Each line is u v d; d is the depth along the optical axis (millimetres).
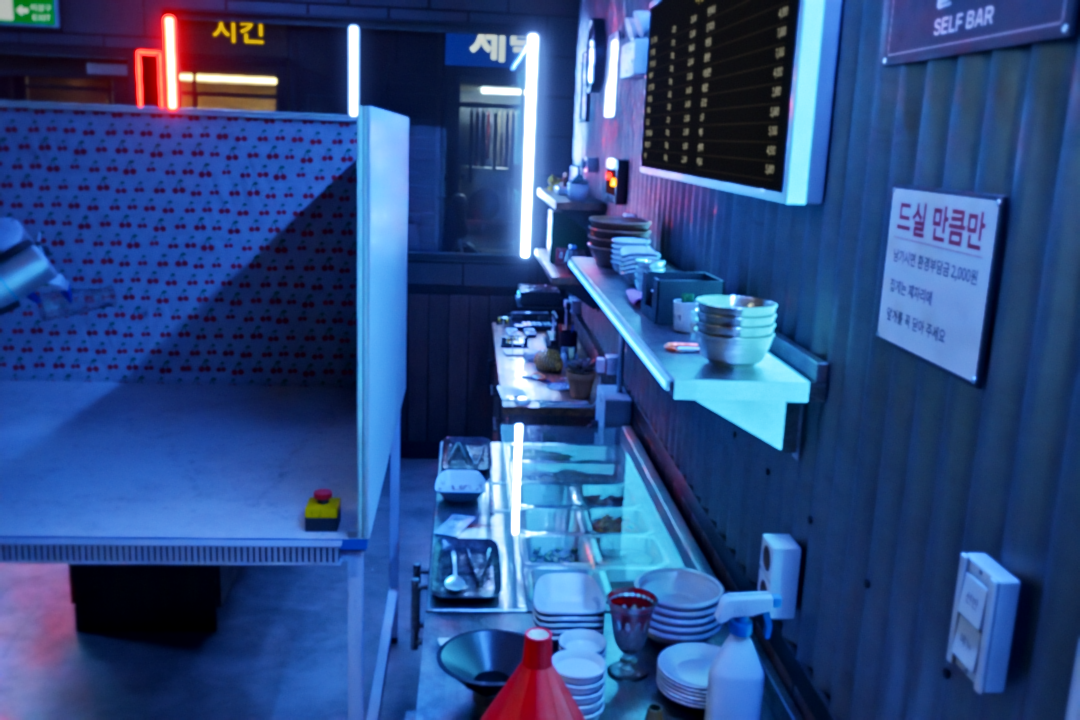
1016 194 997
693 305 1830
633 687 1720
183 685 3233
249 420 2957
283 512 2262
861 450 1369
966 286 1078
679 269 2527
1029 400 965
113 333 3287
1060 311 931
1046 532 959
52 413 2946
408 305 5390
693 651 1759
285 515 2245
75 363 3299
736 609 1515
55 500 2277
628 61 3033
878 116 1343
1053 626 923
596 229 2734
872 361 1341
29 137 3136
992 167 1054
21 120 3123
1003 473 1033
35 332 3268
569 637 1746
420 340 5433
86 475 2445
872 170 1358
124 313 3275
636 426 3122
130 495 2326
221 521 2196
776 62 1584
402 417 5520
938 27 1156
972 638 1008
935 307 1147
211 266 3263
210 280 3272
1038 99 968
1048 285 939
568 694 1341
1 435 2724
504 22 5108
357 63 5111
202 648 3466
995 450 1039
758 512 1856
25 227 3194
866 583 1331
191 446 2697
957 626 1039
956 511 1126
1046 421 951
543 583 1916
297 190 3230
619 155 3649
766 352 1701
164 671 3311
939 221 1143
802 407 1594
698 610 1810
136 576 3516
